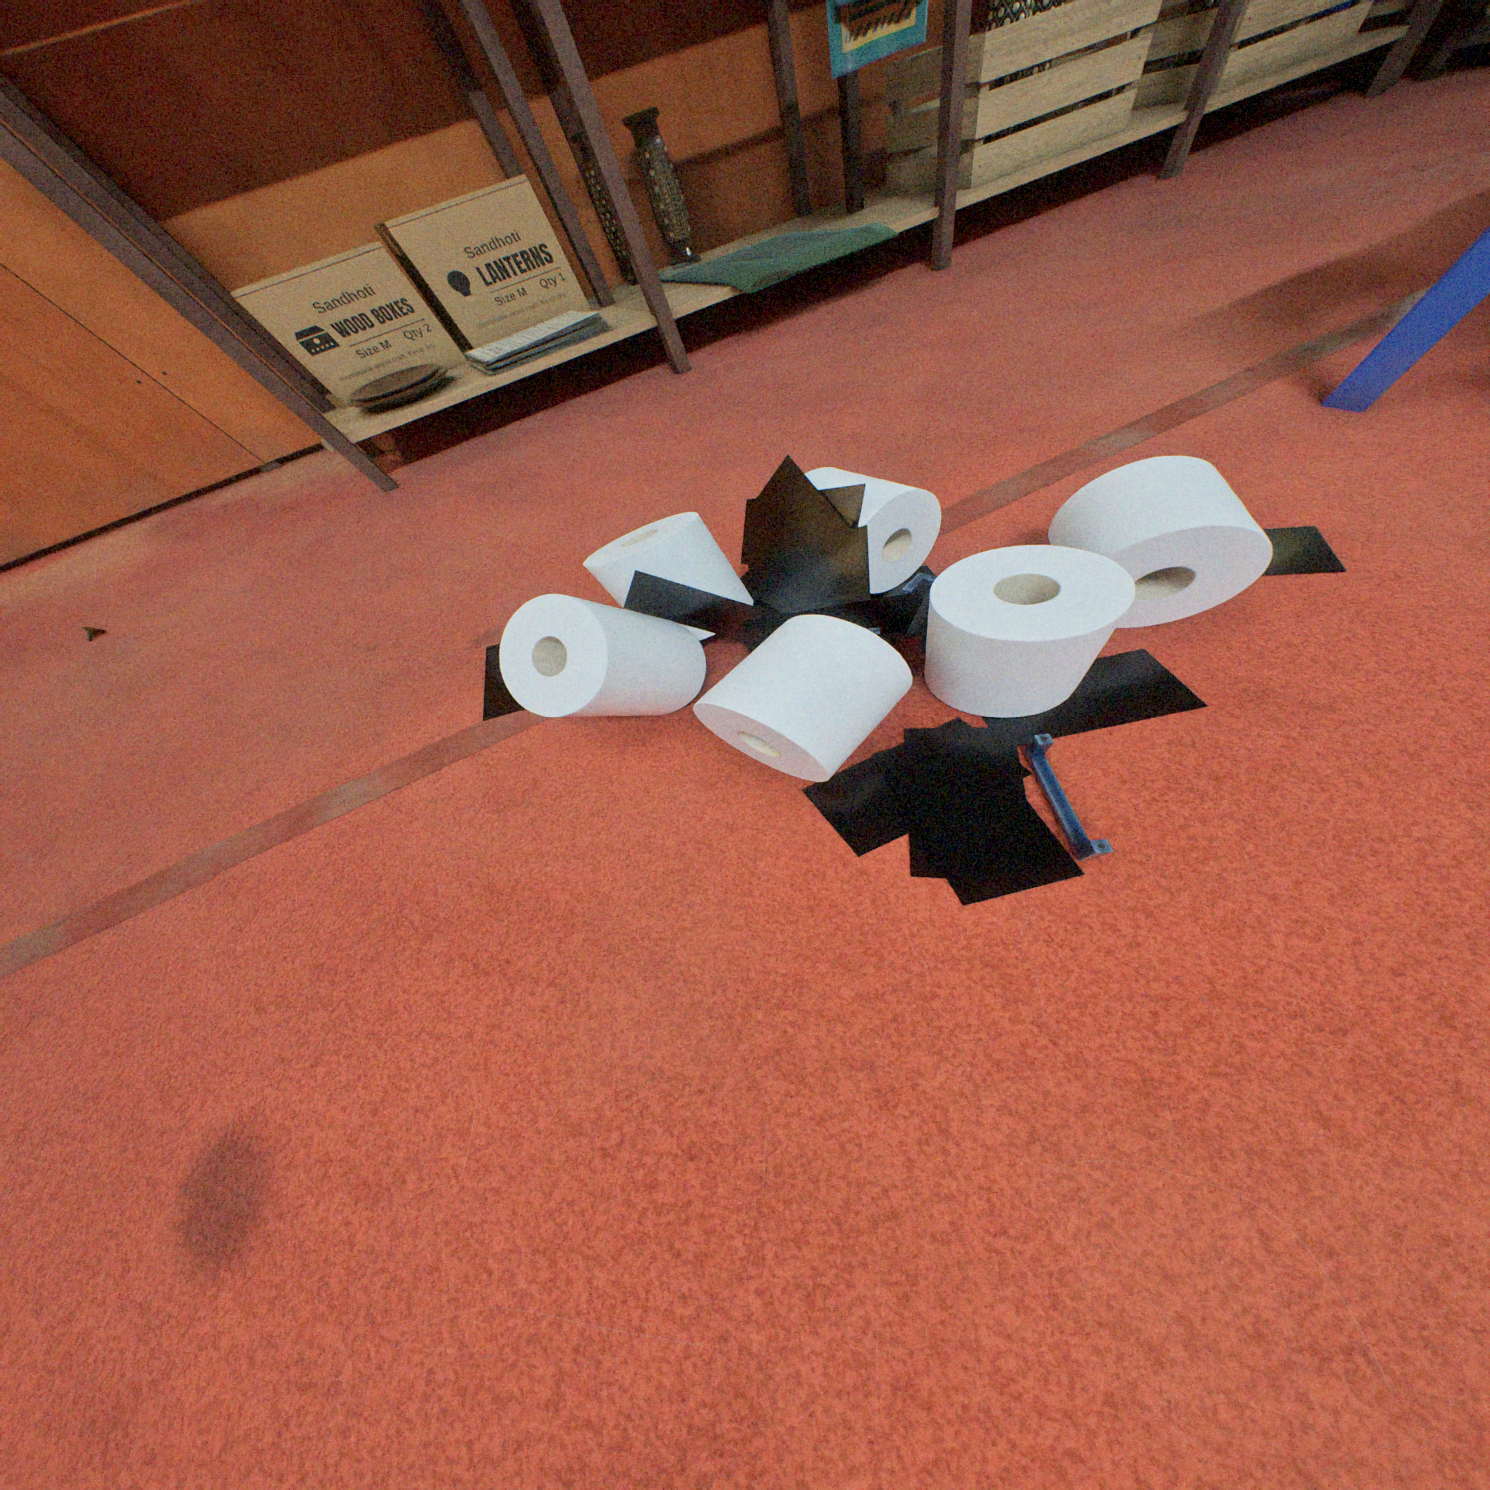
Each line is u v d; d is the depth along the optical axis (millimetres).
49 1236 300
